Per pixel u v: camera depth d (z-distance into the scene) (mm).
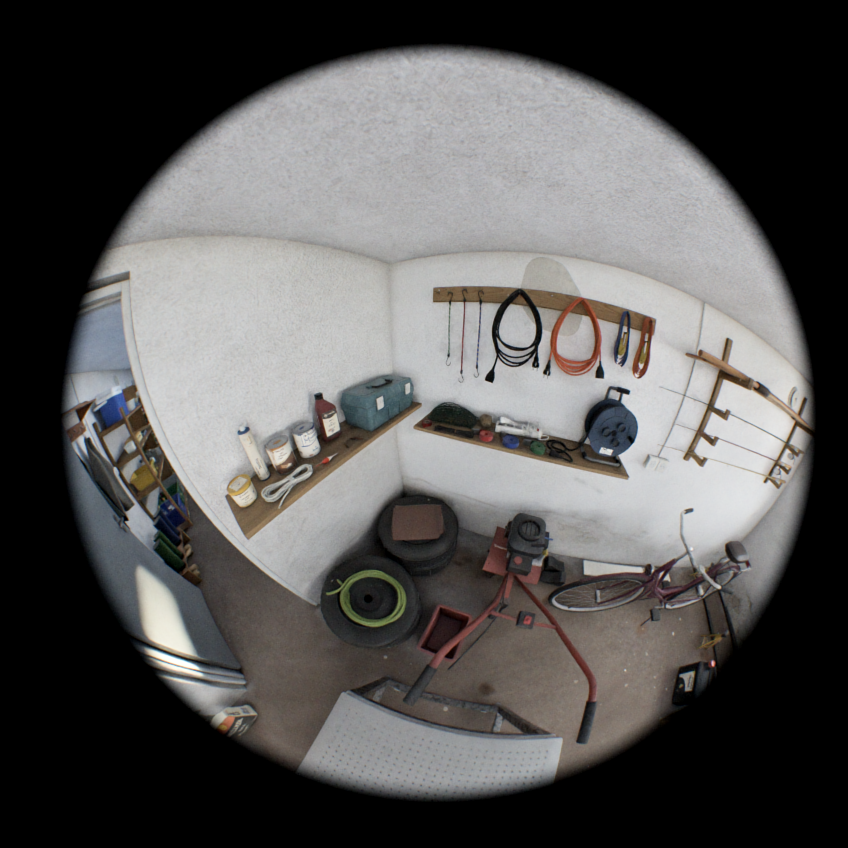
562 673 482
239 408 495
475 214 436
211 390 384
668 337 516
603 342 716
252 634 531
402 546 1203
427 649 707
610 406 694
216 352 372
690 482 630
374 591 923
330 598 794
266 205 209
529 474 1197
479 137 125
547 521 1283
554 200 275
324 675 484
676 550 768
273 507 470
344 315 844
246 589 820
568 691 350
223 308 345
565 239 470
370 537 1447
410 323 1122
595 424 754
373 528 1471
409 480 1739
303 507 829
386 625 713
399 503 1557
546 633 782
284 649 547
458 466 1423
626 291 551
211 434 402
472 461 1351
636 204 147
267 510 454
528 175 209
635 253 347
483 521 1567
